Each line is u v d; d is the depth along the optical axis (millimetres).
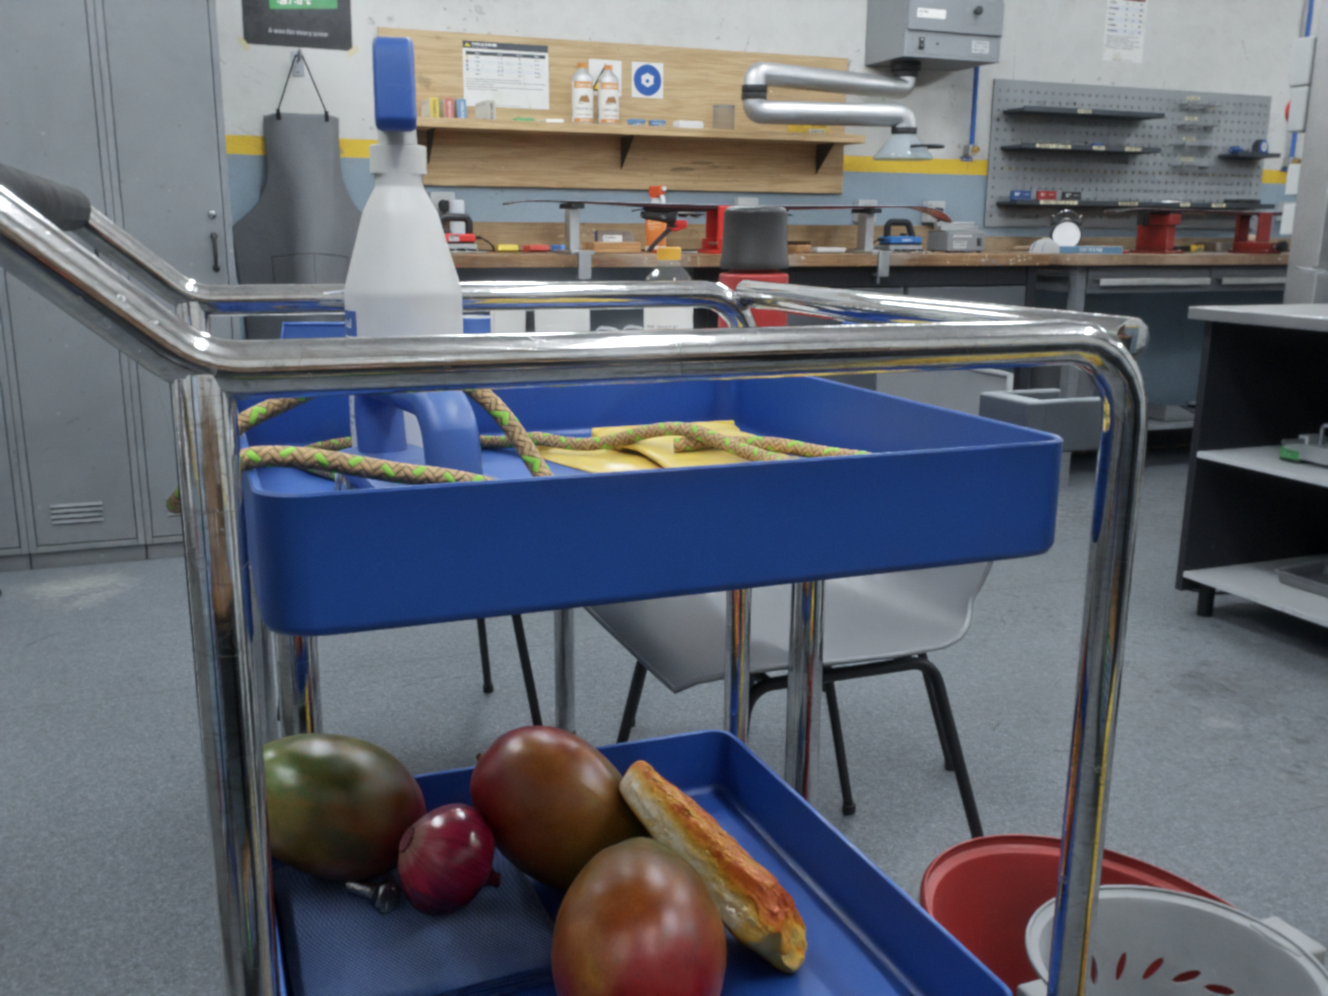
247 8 3750
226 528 425
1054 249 4608
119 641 2857
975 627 3006
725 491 521
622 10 4183
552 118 4160
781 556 538
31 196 461
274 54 3808
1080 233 4689
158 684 2591
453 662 2736
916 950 759
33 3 3135
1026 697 2557
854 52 4540
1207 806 2077
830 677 1503
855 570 555
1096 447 670
